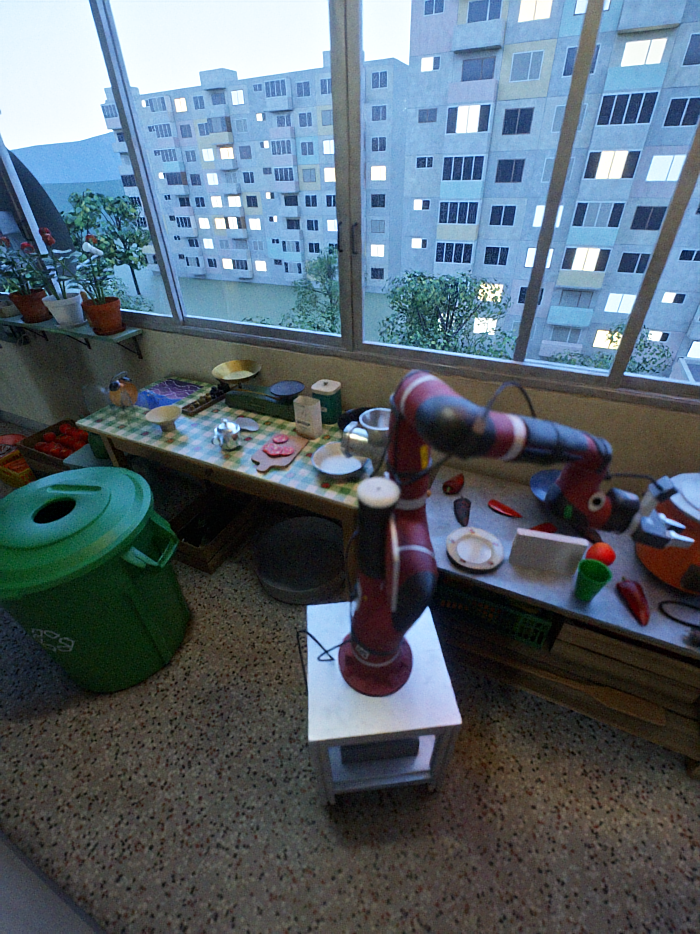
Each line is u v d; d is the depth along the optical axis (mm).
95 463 2094
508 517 1432
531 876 1135
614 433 1348
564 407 1374
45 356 2603
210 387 1998
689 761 1319
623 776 1317
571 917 1067
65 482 1454
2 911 703
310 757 1390
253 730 1463
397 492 773
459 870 1150
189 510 2207
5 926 657
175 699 1557
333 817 1256
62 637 1324
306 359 1729
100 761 1393
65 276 1814
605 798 1272
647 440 1315
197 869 1166
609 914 1069
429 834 1217
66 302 2029
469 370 1468
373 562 847
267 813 1268
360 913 1087
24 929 701
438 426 707
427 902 1100
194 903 1110
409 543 966
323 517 2255
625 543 1318
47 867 1174
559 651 1498
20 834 1236
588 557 1234
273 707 1525
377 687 1062
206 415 1766
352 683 1072
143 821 1258
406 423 876
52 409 2943
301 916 1085
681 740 1282
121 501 1375
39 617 1251
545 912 1077
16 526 1273
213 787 1327
